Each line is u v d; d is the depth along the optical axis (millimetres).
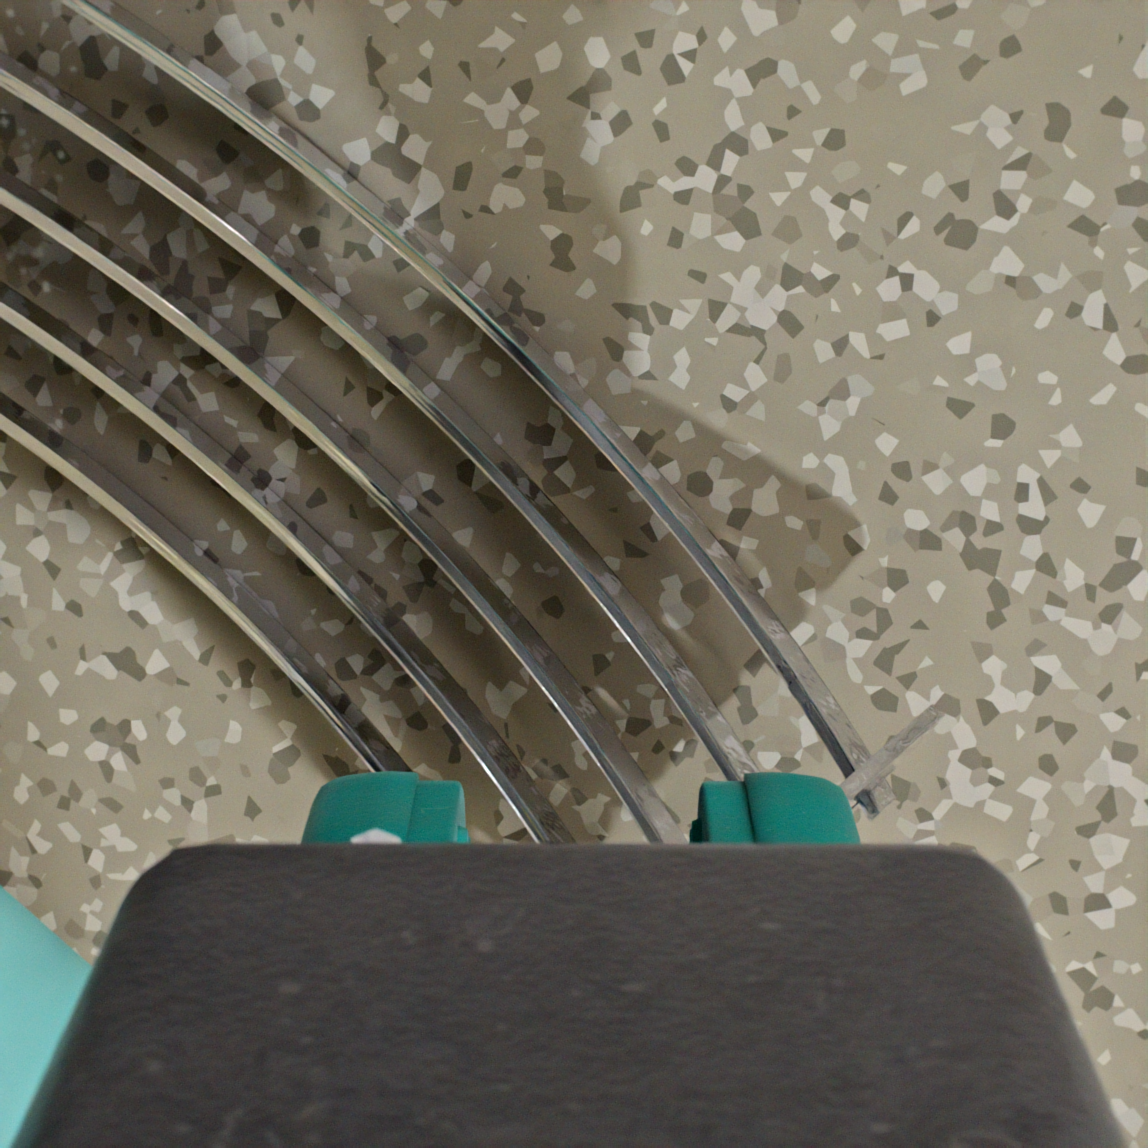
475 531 292
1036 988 86
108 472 302
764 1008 84
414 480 293
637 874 95
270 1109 77
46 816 319
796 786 206
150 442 301
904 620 281
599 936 90
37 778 317
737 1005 84
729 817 201
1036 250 266
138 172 283
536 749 298
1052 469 272
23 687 314
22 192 287
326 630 301
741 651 287
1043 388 270
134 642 308
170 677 308
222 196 290
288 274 285
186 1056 80
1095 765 279
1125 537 272
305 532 295
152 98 289
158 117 289
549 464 288
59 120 281
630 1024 83
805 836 196
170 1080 79
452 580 286
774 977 86
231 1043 81
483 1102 77
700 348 279
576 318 282
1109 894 283
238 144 287
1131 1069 288
